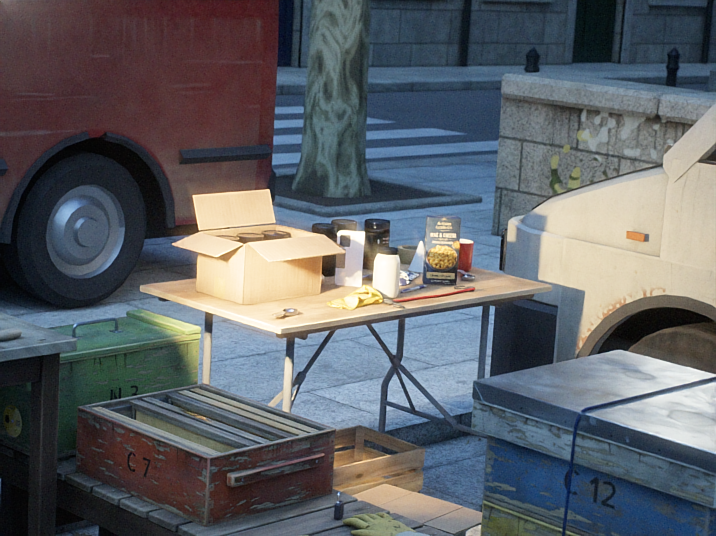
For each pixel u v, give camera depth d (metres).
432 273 5.197
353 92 10.968
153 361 4.460
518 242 5.693
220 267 4.811
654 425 2.968
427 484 5.634
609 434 2.981
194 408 4.307
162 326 4.592
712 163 5.071
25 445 4.301
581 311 5.455
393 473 5.205
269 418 4.228
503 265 5.862
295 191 11.131
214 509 3.899
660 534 2.951
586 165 9.464
